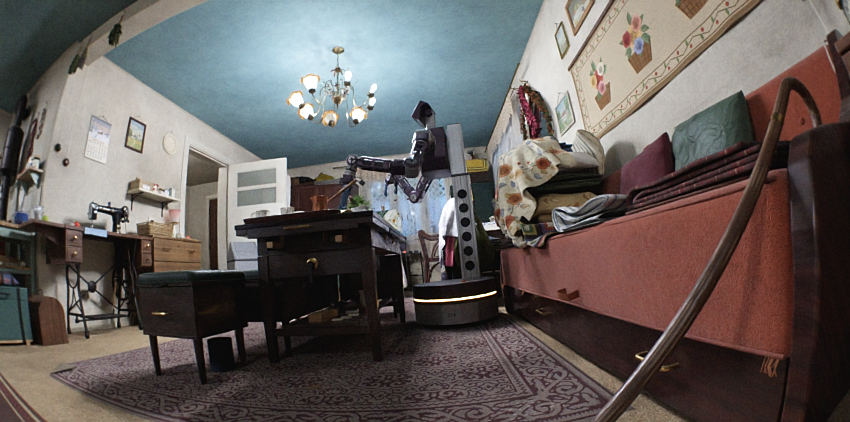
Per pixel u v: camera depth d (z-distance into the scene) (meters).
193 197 5.764
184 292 0.949
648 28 1.206
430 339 1.594
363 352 1.418
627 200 0.722
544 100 2.793
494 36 2.755
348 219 1.201
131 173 2.331
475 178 5.104
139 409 0.620
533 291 1.414
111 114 2.011
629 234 0.616
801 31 0.439
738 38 0.725
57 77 1.388
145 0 1.415
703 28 0.875
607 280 0.729
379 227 1.375
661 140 1.067
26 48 0.891
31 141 1.296
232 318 1.141
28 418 0.233
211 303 1.034
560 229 1.074
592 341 0.900
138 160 2.425
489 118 4.614
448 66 3.215
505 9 2.389
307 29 2.364
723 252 0.272
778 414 0.241
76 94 1.531
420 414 0.740
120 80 2.065
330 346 1.567
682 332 0.266
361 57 2.889
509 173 1.690
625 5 1.322
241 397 0.841
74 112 1.544
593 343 0.893
